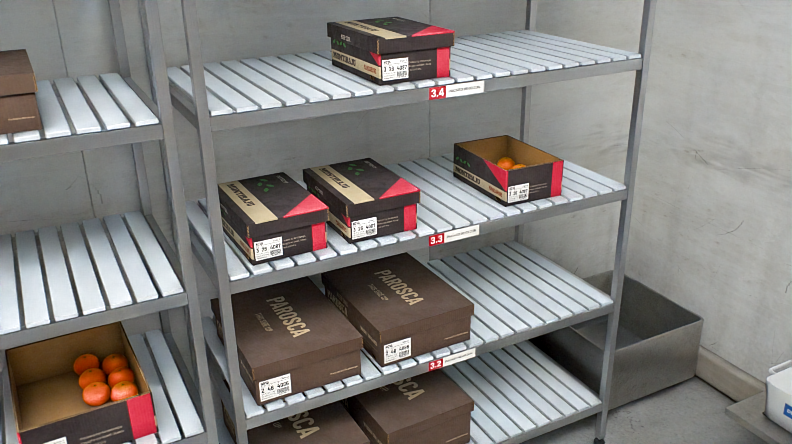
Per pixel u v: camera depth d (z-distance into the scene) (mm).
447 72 1854
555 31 2721
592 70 2036
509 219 2084
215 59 2182
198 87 1550
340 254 1865
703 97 2780
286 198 1893
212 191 1643
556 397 2598
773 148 2560
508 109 2745
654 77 2973
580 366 2780
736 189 2729
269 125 2331
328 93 1725
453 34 1817
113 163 2149
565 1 2696
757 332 2772
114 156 2144
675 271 3078
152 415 1820
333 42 1985
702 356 2973
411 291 2238
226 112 1600
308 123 2391
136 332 2365
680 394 2924
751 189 2672
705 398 2898
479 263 2683
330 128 2433
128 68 1979
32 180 2063
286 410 1952
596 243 3218
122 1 2012
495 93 2693
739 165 2697
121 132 1511
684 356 2847
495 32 2602
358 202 1862
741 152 2679
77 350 2077
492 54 2133
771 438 2197
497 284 2532
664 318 3019
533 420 2487
